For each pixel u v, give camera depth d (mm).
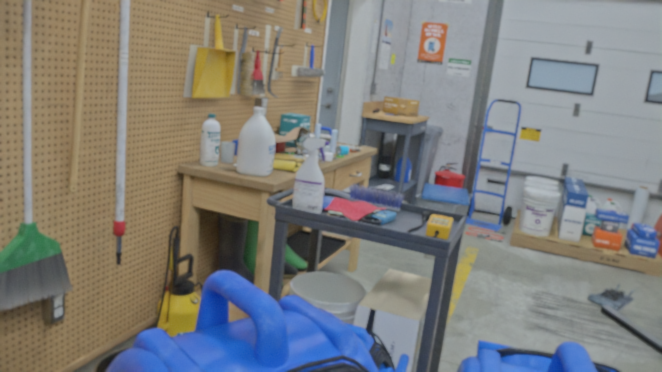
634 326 3203
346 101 4782
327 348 914
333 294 2266
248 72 2710
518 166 5628
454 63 5753
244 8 2712
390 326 1821
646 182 5204
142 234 2302
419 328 1867
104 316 2162
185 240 2502
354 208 1973
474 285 3733
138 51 2071
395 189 5009
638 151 5184
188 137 2476
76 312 2013
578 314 3426
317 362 836
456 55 5734
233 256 2643
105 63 1926
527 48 5410
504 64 5517
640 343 3101
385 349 1708
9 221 1678
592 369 906
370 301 1890
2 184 1627
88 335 2095
